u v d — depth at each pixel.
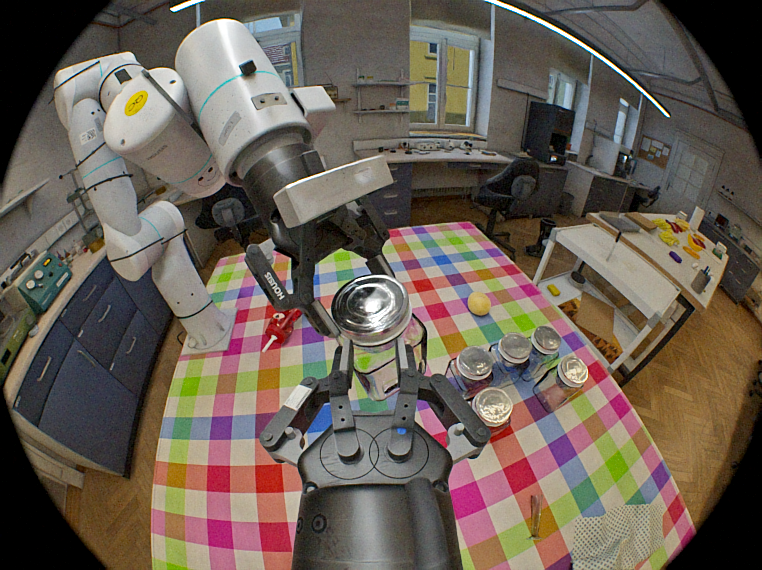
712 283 0.611
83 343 0.658
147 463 0.780
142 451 0.823
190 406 0.484
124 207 0.313
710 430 0.593
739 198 1.203
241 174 0.196
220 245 2.600
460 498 0.360
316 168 0.150
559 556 0.218
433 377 0.160
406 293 0.223
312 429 0.480
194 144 0.197
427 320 0.727
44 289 0.466
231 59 0.137
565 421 0.451
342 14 1.490
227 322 0.692
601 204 3.120
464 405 0.137
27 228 0.443
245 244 1.898
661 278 0.662
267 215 0.188
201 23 1.104
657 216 1.358
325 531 0.061
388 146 2.479
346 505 0.069
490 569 0.236
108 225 0.296
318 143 2.361
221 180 0.305
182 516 0.270
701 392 0.849
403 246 1.046
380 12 1.542
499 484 0.371
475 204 3.258
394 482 0.097
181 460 0.371
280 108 0.164
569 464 0.370
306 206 0.139
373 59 1.895
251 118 0.153
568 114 2.125
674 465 0.590
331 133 2.328
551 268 2.148
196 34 0.119
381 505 0.069
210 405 0.496
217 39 0.127
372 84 1.984
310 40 1.612
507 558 0.247
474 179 3.014
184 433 0.425
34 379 0.288
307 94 0.182
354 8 1.466
